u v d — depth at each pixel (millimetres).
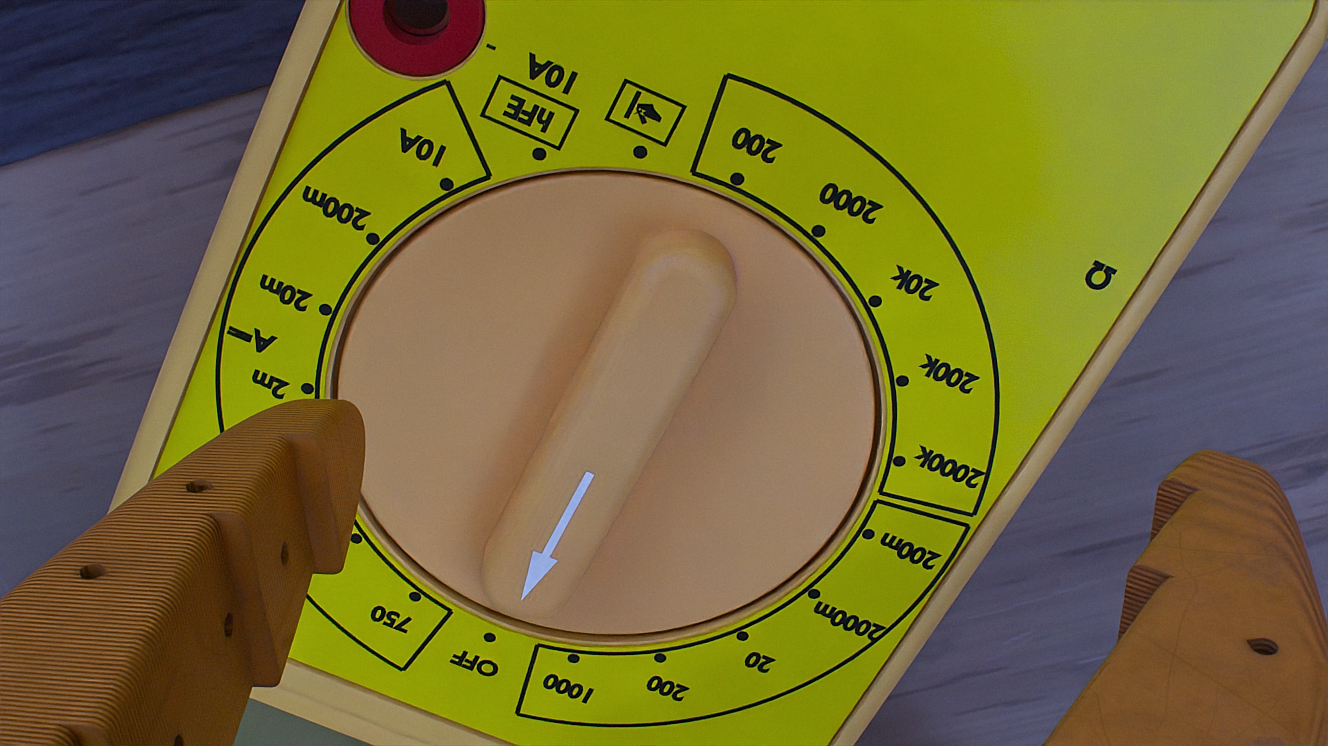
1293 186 163
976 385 145
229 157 164
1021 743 194
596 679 160
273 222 139
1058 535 181
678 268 136
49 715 90
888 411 146
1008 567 183
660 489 151
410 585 155
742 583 155
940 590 154
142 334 173
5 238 168
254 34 158
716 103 134
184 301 171
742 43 132
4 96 161
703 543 154
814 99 134
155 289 170
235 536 107
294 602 116
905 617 156
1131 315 141
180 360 145
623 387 141
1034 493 179
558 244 141
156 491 108
